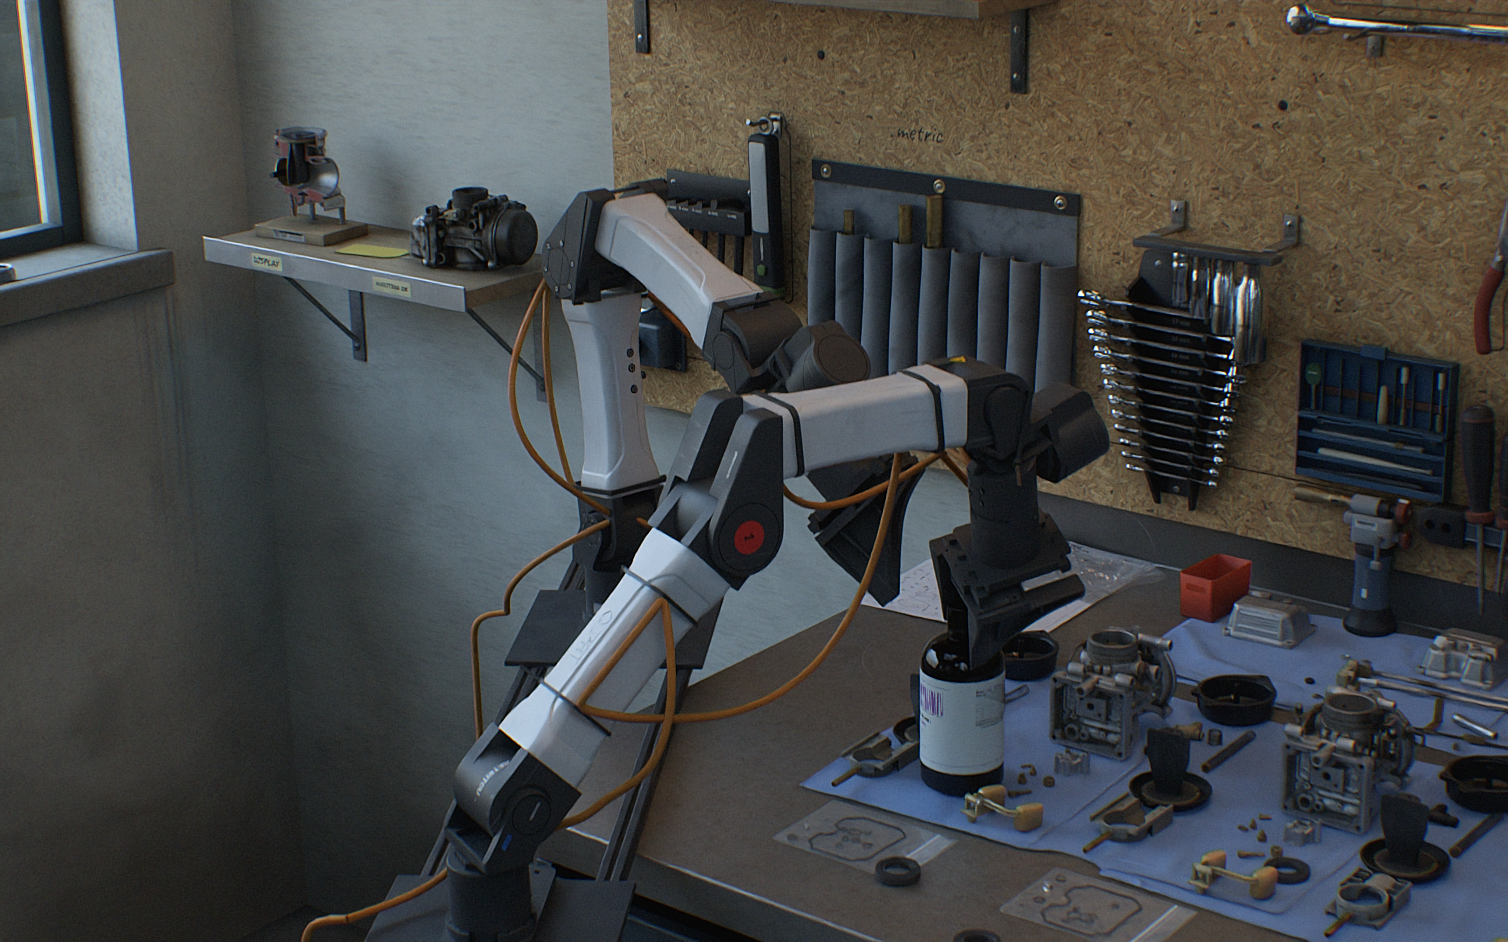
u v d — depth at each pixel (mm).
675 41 3000
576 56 3158
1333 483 2583
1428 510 2495
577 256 2396
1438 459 2483
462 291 3099
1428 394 2488
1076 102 2666
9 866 3517
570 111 3188
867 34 2818
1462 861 2084
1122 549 2791
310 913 3952
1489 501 2453
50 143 3513
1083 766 2260
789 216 2955
